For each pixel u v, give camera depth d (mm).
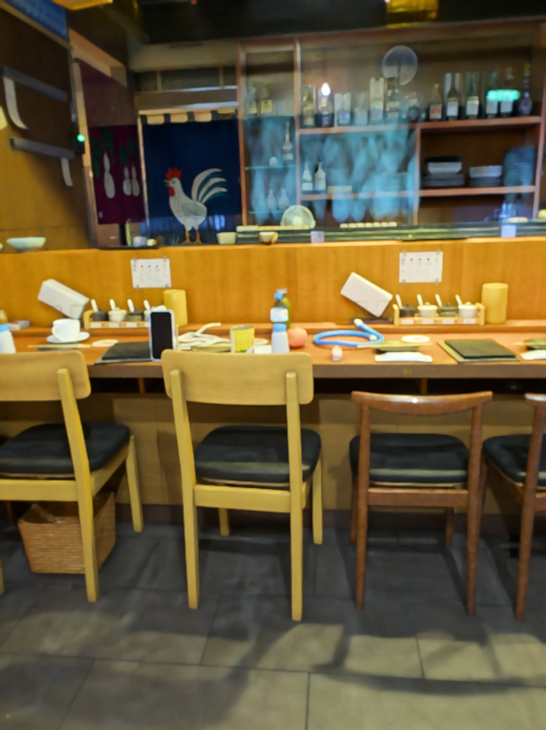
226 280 2177
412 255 2070
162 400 2071
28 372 1613
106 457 1816
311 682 1445
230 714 1360
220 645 1580
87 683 1466
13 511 2230
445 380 2097
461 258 2054
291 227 2495
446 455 1726
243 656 1538
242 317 2209
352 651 1542
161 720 1351
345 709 1363
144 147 4398
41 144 2927
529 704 1359
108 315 2228
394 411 1525
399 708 1361
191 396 1586
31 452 1833
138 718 1358
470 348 1733
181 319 2159
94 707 1393
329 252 2103
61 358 1600
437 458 1708
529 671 1455
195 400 1587
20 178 2773
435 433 1910
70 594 1818
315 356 1777
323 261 2115
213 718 1351
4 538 2156
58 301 2213
